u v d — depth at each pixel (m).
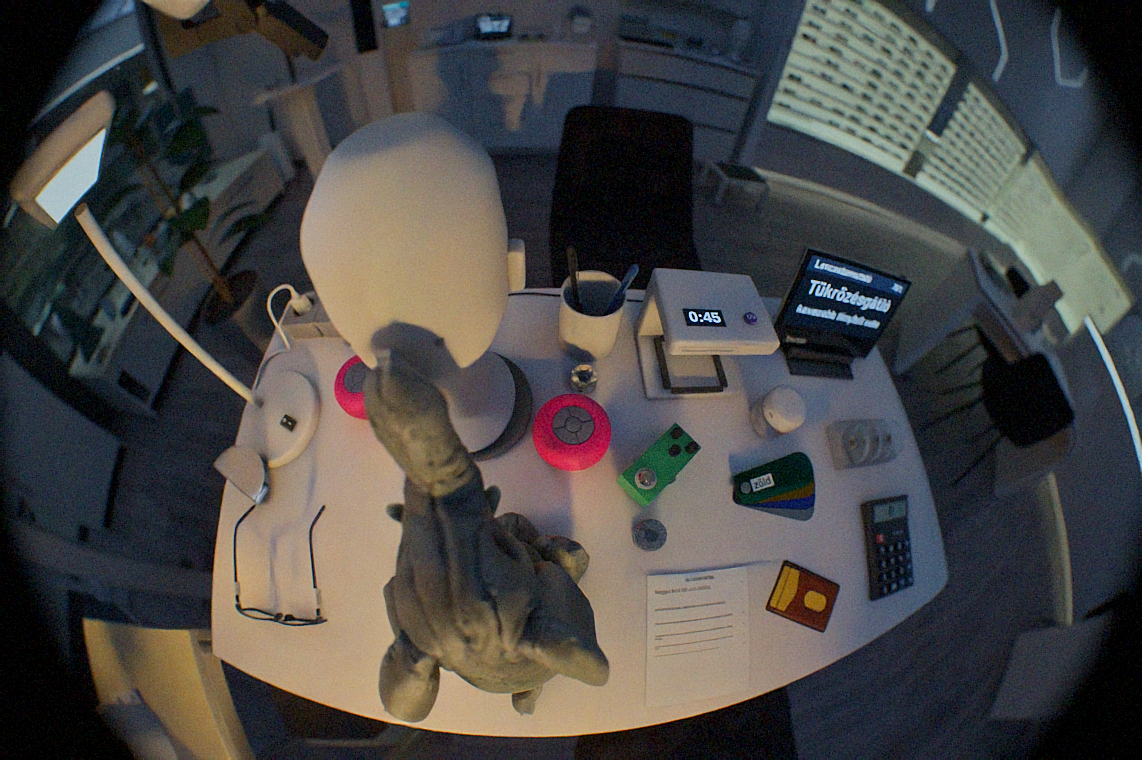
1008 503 1.046
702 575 0.336
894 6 0.950
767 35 1.571
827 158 2.221
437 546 0.153
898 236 2.506
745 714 0.408
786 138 2.126
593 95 2.231
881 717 0.566
